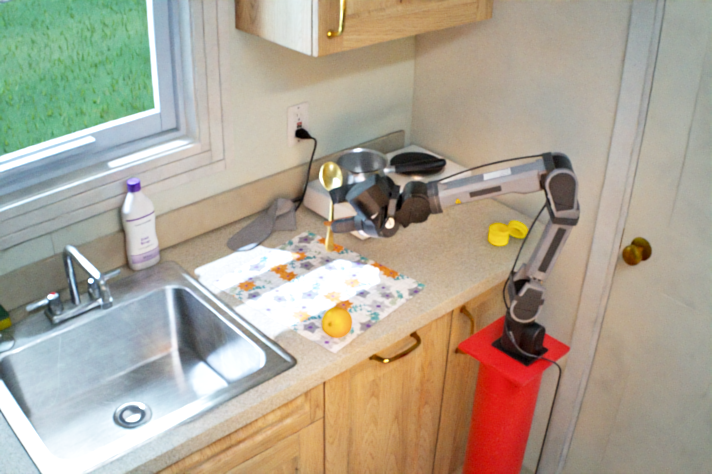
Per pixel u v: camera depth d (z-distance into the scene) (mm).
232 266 1866
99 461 1313
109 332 1717
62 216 1689
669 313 1891
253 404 1463
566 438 2337
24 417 1397
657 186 1801
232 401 1468
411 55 2264
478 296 1935
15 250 1656
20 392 1602
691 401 1919
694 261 1788
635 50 1700
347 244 1963
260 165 2053
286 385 1512
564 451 2363
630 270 1949
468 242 1984
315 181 2089
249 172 2038
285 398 1517
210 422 1417
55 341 1626
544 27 1888
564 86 1909
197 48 1756
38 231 1659
